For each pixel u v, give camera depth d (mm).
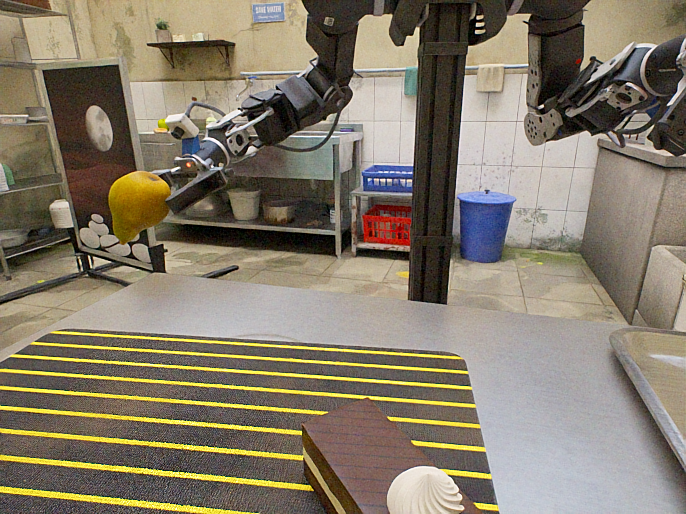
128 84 2008
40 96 3175
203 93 3503
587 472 295
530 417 346
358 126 3233
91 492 277
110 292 2472
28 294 2452
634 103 522
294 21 3134
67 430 330
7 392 375
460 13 609
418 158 675
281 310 530
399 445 257
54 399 365
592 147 2879
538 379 394
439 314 518
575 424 339
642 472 295
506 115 2956
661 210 1878
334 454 251
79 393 373
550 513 265
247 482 283
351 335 471
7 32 2967
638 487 283
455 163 669
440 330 481
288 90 767
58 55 3328
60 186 3386
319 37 678
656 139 537
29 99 3144
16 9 2756
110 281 2581
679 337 430
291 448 311
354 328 486
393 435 265
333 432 268
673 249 1862
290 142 2805
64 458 304
